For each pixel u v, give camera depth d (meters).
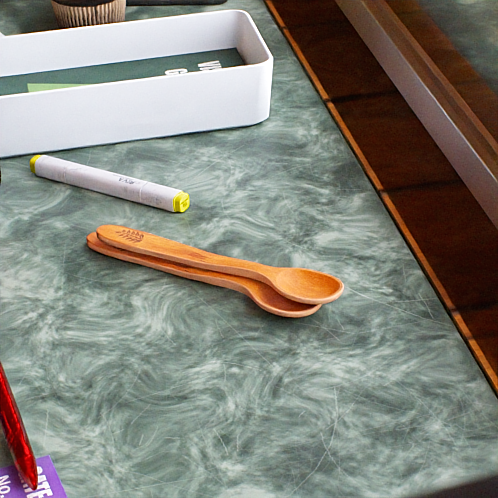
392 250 0.843
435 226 0.865
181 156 0.957
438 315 0.783
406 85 0.999
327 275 0.796
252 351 0.761
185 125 0.975
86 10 1.120
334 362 0.750
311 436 0.698
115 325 0.788
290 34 1.128
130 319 0.792
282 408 0.718
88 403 0.728
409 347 0.758
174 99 0.961
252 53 1.023
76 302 0.809
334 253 0.843
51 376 0.750
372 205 0.890
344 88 1.038
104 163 0.953
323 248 0.848
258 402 0.723
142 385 0.740
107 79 1.018
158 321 0.789
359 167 0.934
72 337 0.780
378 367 0.744
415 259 0.837
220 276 0.811
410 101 0.995
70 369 0.754
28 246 0.865
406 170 0.927
